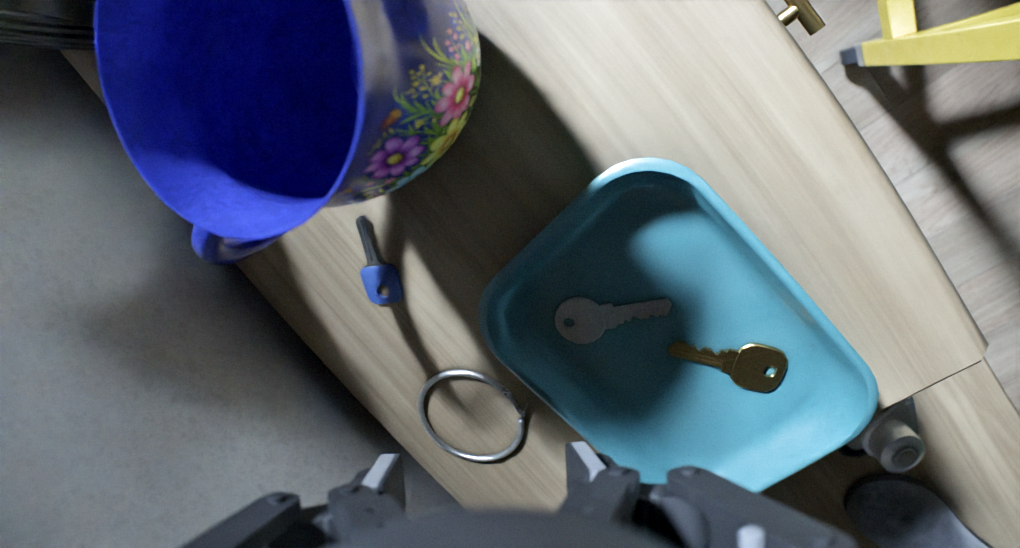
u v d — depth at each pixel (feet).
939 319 0.690
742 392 0.800
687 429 0.852
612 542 0.165
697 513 0.416
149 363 0.830
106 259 0.866
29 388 0.668
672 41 0.659
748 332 0.761
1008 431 1.741
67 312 0.765
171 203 0.485
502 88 0.744
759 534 0.305
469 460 1.034
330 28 0.730
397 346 0.972
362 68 0.371
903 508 1.817
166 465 0.759
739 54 0.642
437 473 1.074
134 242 0.929
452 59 0.512
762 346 0.756
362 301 0.955
